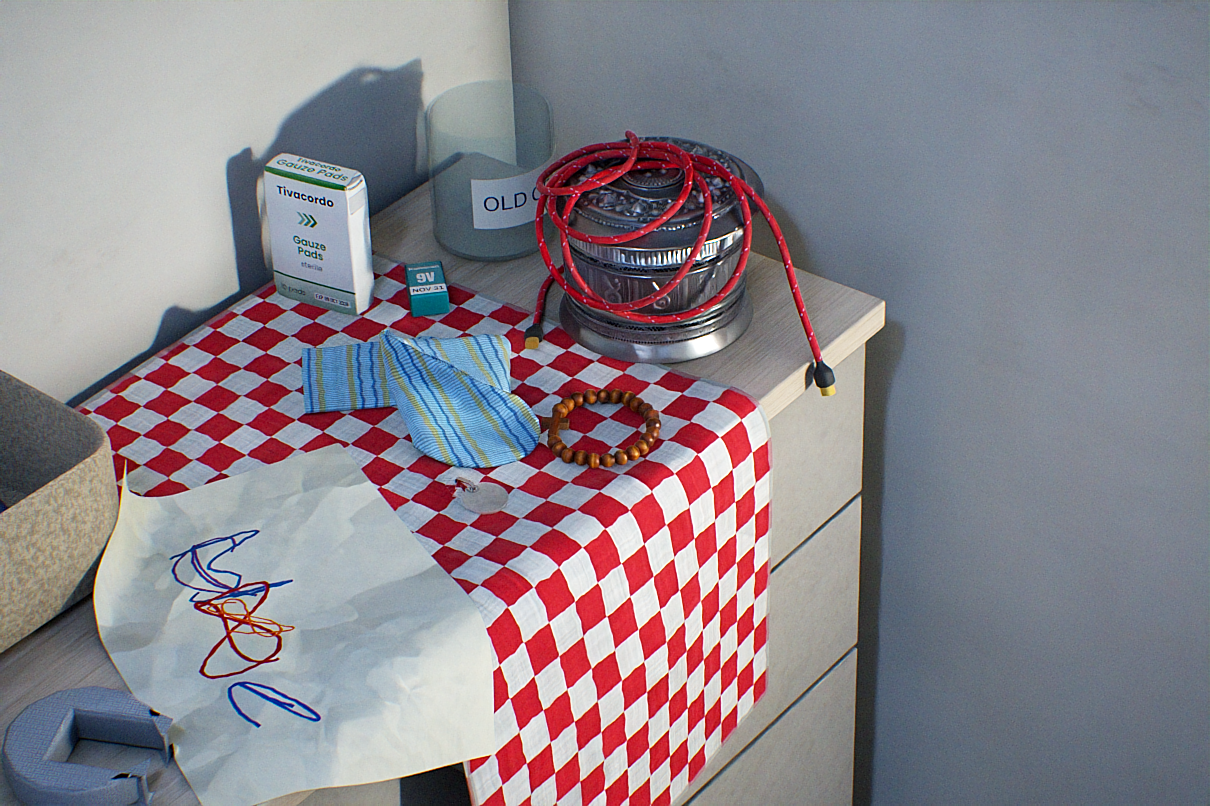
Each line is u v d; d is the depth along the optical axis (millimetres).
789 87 2044
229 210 1999
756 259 2048
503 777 1739
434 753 1680
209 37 1921
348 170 1958
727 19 2049
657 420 1868
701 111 2109
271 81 1988
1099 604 2094
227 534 1795
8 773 1594
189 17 1898
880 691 2290
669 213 1885
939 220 2015
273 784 1604
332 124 2059
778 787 2150
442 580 1746
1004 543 2126
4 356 1862
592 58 2153
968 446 2102
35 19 1781
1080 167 1914
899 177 2019
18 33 1773
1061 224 1948
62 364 1911
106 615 1722
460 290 2024
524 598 1740
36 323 1877
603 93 2163
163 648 1706
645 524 1814
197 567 1769
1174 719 2101
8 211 1820
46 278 1870
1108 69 1860
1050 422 2040
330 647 1700
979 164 1968
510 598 1734
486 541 1780
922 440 2128
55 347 1900
